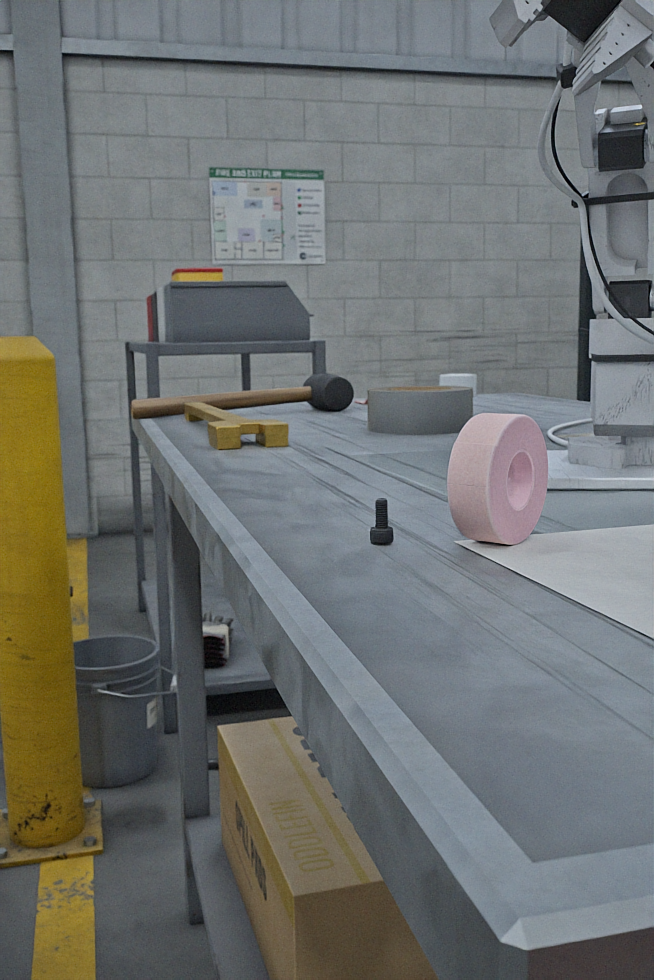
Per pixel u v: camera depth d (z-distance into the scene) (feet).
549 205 17.676
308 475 2.582
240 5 15.880
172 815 6.817
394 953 3.673
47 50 15.094
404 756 0.859
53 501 6.097
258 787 4.366
